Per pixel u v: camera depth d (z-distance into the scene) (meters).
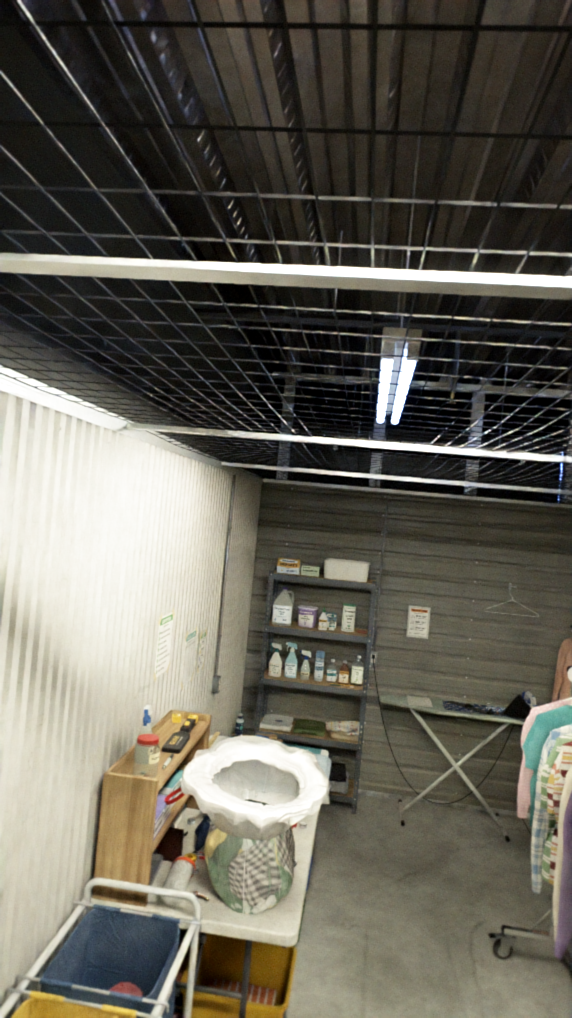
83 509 2.046
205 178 2.324
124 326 2.513
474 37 0.352
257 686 5.305
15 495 1.646
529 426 7.130
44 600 1.847
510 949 3.321
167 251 2.917
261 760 2.629
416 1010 2.923
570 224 2.572
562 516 5.050
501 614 5.087
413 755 5.146
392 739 5.167
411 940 3.413
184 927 2.264
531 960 3.341
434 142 2.109
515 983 3.158
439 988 3.076
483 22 1.498
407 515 5.201
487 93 1.739
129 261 0.747
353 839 4.439
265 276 0.704
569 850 2.462
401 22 1.585
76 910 2.154
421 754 5.139
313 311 3.714
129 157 2.292
